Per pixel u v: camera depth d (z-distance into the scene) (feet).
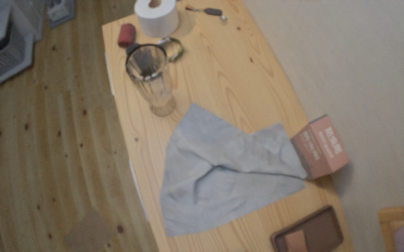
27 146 4.691
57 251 4.020
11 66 4.812
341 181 1.729
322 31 1.402
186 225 1.781
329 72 1.502
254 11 2.262
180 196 1.821
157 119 2.036
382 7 0.832
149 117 2.042
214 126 2.007
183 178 1.873
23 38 5.184
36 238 4.079
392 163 1.103
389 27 0.846
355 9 1.025
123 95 2.107
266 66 2.173
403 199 1.033
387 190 1.181
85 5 5.888
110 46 2.272
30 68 5.319
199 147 1.893
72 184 4.451
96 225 4.213
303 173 1.840
